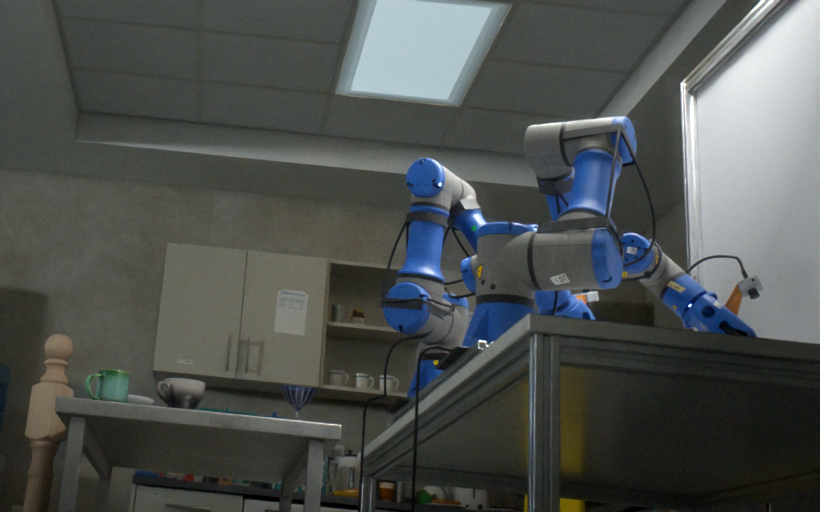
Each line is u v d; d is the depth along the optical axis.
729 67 3.232
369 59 5.918
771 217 2.903
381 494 6.508
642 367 1.624
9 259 7.211
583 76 5.877
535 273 2.122
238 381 6.768
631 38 5.470
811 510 3.749
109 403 3.657
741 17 4.839
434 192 2.623
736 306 2.310
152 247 7.261
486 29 5.514
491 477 3.046
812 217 2.707
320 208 7.374
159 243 7.271
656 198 6.823
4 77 6.103
